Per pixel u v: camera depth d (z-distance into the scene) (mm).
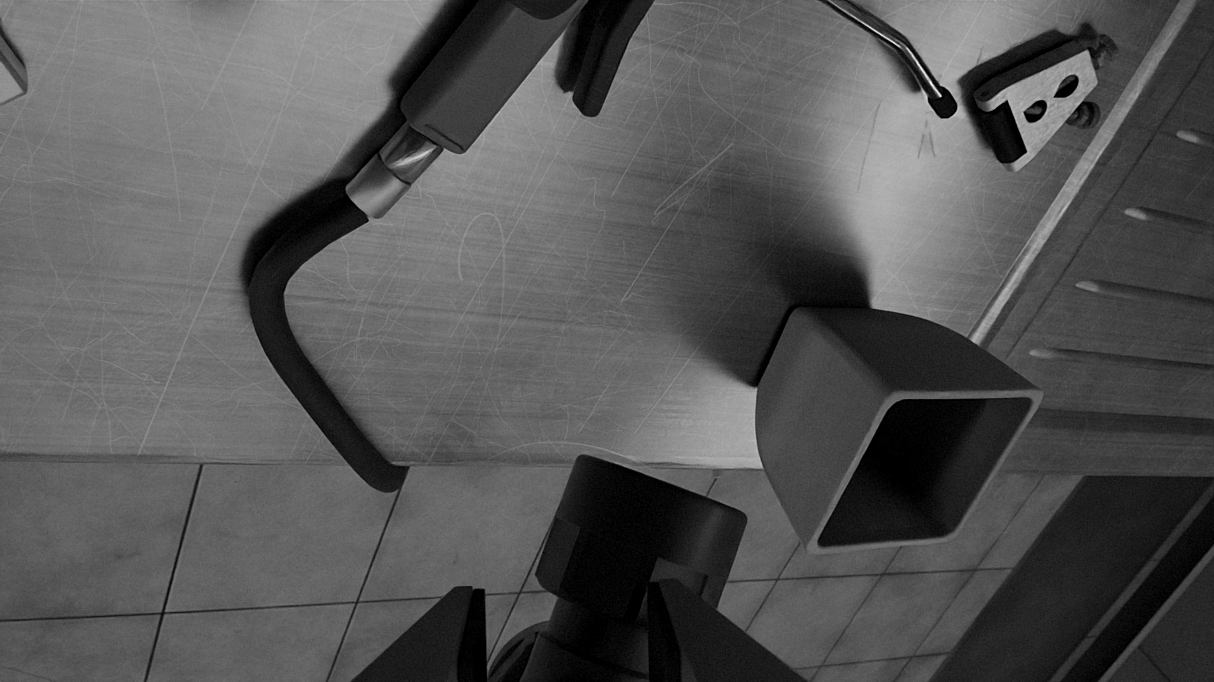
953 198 517
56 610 1623
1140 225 599
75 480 1502
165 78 344
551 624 202
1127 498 2748
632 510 192
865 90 457
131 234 369
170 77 344
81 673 1717
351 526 1757
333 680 1965
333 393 442
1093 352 655
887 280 533
